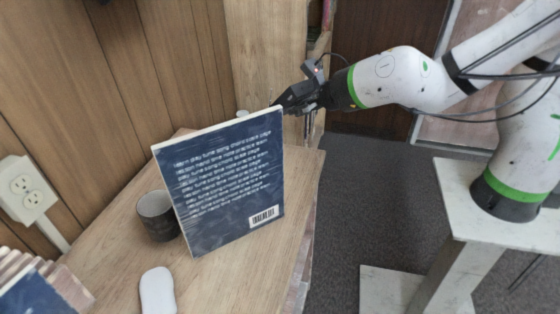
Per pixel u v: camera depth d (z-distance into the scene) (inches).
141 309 22.97
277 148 23.60
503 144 27.55
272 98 55.42
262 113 20.98
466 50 23.63
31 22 21.39
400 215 70.96
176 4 36.37
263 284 24.22
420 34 72.36
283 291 23.76
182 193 21.25
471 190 31.93
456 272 37.57
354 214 71.50
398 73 22.27
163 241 27.03
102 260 26.19
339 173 82.15
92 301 23.11
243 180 23.65
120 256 26.44
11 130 21.31
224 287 24.11
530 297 56.00
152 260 26.08
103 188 30.18
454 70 23.94
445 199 31.67
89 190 28.58
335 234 67.41
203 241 25.24
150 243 27.38
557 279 58.45
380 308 54.67
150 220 25.11
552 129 24.15
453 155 86.64
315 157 35.84
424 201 74.00
